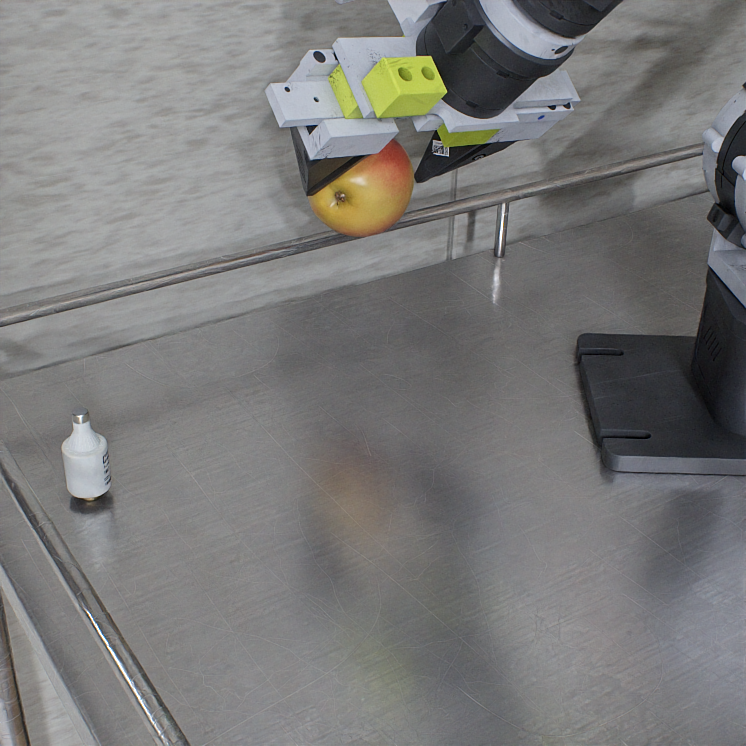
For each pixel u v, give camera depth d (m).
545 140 0.915
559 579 0.540
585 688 0.484
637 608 0.525
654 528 0.574
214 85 0.739
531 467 0.614
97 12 0.677
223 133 0.759
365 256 0.871
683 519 0.580
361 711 0.470
